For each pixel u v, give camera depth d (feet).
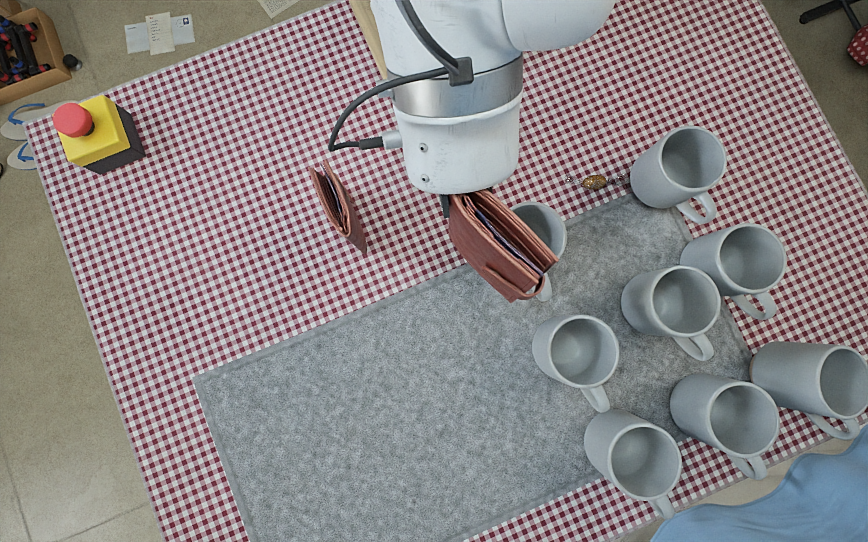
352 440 1.841
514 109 0.841
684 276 1.720
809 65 4.736
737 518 1.693
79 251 1.945
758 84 2.038
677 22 2.073
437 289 1.914
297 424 1.848
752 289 1.665
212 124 2.013
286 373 1.872
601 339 1.709
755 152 2.001
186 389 1.877
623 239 1.940
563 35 0.651
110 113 1.839
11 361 4.367
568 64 2.048
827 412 1.559
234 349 1.897
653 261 1.929
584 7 0.613
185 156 1.995
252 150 1.999
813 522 1.586
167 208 1.968
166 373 1.885
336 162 1.993
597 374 1.654
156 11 4.798
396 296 1.910
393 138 0.891
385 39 0.746
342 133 2.009
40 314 4.421
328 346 1.885
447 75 0.725
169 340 1.901
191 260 1.941
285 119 2.016
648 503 1.827
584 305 1.907
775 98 2.031
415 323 1.897
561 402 1.860
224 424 1.848
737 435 1.698
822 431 1.861
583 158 1.997
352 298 1.923
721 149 1.675
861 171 4.601
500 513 1.809
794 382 1.623
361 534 1.799
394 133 0.892
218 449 1.836
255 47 2.056
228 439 1.841
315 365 1.876
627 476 1.729
